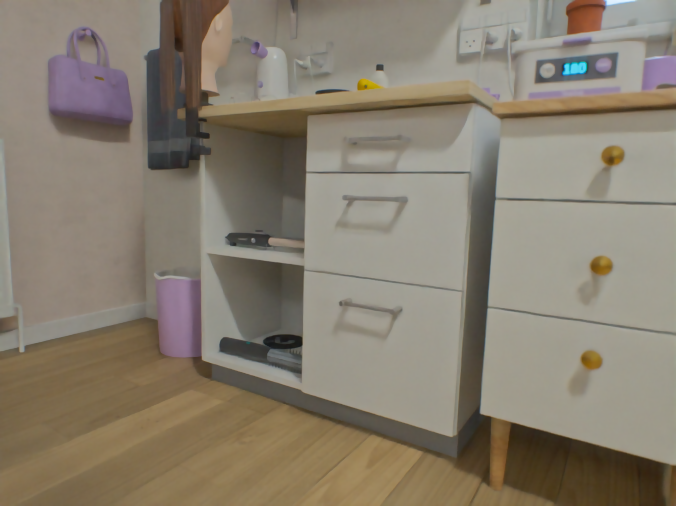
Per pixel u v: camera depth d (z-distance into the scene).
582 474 1.016
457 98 0.905
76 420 1.186
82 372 1.493
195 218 1.932
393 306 1.053
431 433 1.092
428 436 1.097
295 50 1.595
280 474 0.984
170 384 1.421
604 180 0.759
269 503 0.891
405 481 0.973
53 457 1.022
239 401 1.320
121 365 1.561
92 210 1.901
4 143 1.615
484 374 0.893
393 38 1.406
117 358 1.624
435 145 0.967
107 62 1.809
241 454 1.055
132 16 1.968
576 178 0.780
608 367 0.781
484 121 0.982
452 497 0.925
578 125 0.771
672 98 0.685
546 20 1.289
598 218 0.768
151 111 1.842
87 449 1.057
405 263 1.028
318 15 1.534
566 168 0.786
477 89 0.904
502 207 0.846
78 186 1.844
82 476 0.958
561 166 0.790
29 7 1.641
